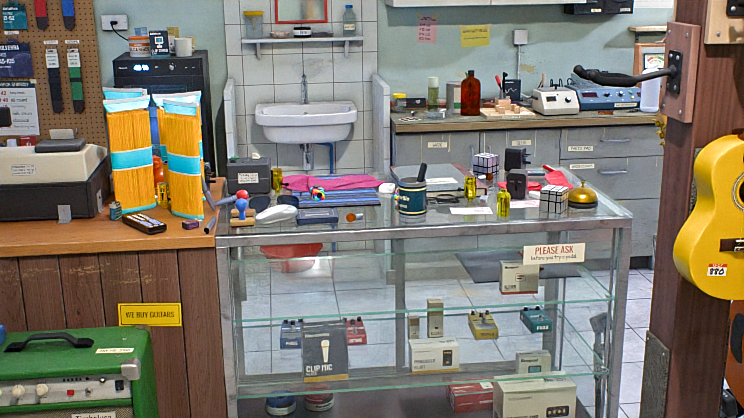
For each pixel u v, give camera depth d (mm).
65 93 4275
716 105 1527
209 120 4180
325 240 2116
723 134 1544
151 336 2052
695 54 1500
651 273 4292
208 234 2075
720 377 1686
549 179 2520
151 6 4226
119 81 3908
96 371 1840
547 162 4081
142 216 2158
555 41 4502
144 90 3938
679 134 1587
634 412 3000
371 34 4377
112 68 4288
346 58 4396
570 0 4137
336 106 4335
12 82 4230
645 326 3685
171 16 4250
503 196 2161
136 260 2076
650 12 4515
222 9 4268
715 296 1490
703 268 1474
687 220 1514
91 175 2252
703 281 1481
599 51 4543
